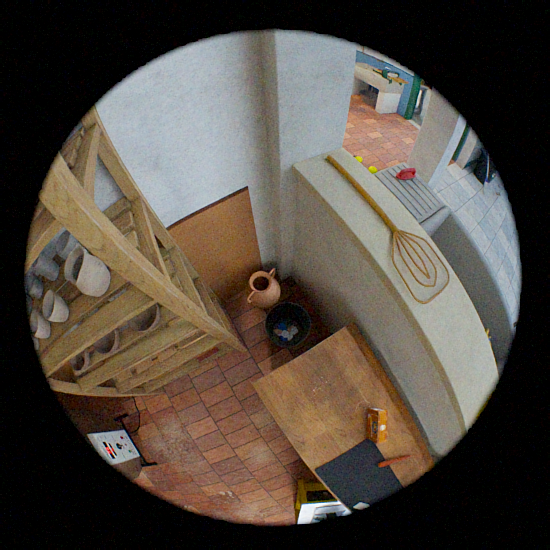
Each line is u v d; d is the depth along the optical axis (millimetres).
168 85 409
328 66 482
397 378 950
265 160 859
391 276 657
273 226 1297
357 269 873
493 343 1025
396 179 1214
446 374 536
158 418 1466
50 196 159
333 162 811
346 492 637
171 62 340
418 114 2909
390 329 839
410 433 727
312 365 878
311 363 881
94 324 470
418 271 659
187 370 1333
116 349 758
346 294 1081
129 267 358
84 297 498
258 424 1460
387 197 766
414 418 913
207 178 790
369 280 828
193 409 1504
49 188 150
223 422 1468
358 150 2397
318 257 1172
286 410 817
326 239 989
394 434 738
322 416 800
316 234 1054
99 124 350
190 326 789
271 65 448
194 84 450
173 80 402
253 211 1099
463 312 599
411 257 662
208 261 1244
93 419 1001
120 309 483
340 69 503
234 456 1363
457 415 499
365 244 698
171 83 408
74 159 269
